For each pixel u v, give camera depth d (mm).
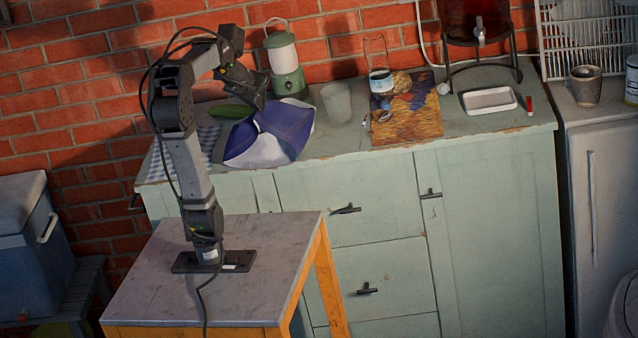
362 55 2596
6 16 2548
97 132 2755
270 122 2266
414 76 2537
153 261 2082
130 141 2765
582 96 2206
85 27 2586
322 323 2502
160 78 1847
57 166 2822
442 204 2295
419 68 2586
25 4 2556
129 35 2593
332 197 2300
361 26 2553
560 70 2389
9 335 3192
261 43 2589
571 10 2283
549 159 2218
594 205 2170
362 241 2361
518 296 2438
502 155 2219
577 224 2253
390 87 2344
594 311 2385
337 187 2285
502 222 2323
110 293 2979
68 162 2813
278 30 2567
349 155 2225
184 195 1939
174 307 1906
